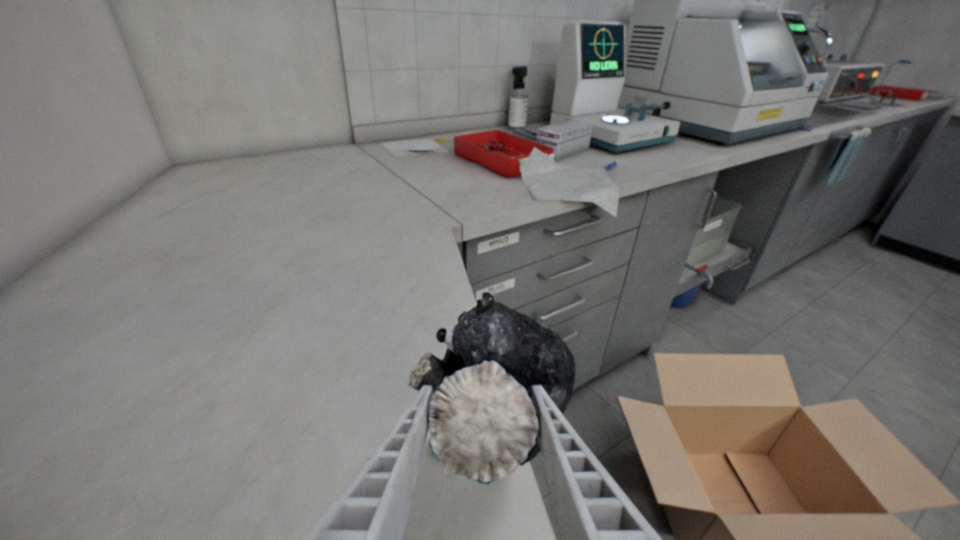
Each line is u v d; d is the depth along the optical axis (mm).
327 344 474
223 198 827
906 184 2855
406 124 1266
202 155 1021
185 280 575
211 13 906
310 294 556
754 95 1246
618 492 93
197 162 1014
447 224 758
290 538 298
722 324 1941
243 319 507
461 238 782
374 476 100
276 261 626
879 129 2017
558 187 943
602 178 997
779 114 1400
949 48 2529
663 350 1772
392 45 1143
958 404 1565
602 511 89
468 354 164
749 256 1941
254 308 526
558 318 1147
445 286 584
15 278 565
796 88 1382
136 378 421
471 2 1210
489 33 1288
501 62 1359
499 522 313
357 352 464
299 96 1080
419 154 1131
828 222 2297
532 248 939
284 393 411
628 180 1006
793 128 1520
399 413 395
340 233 713
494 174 1011
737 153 1259
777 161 1737
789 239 2030
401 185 924
